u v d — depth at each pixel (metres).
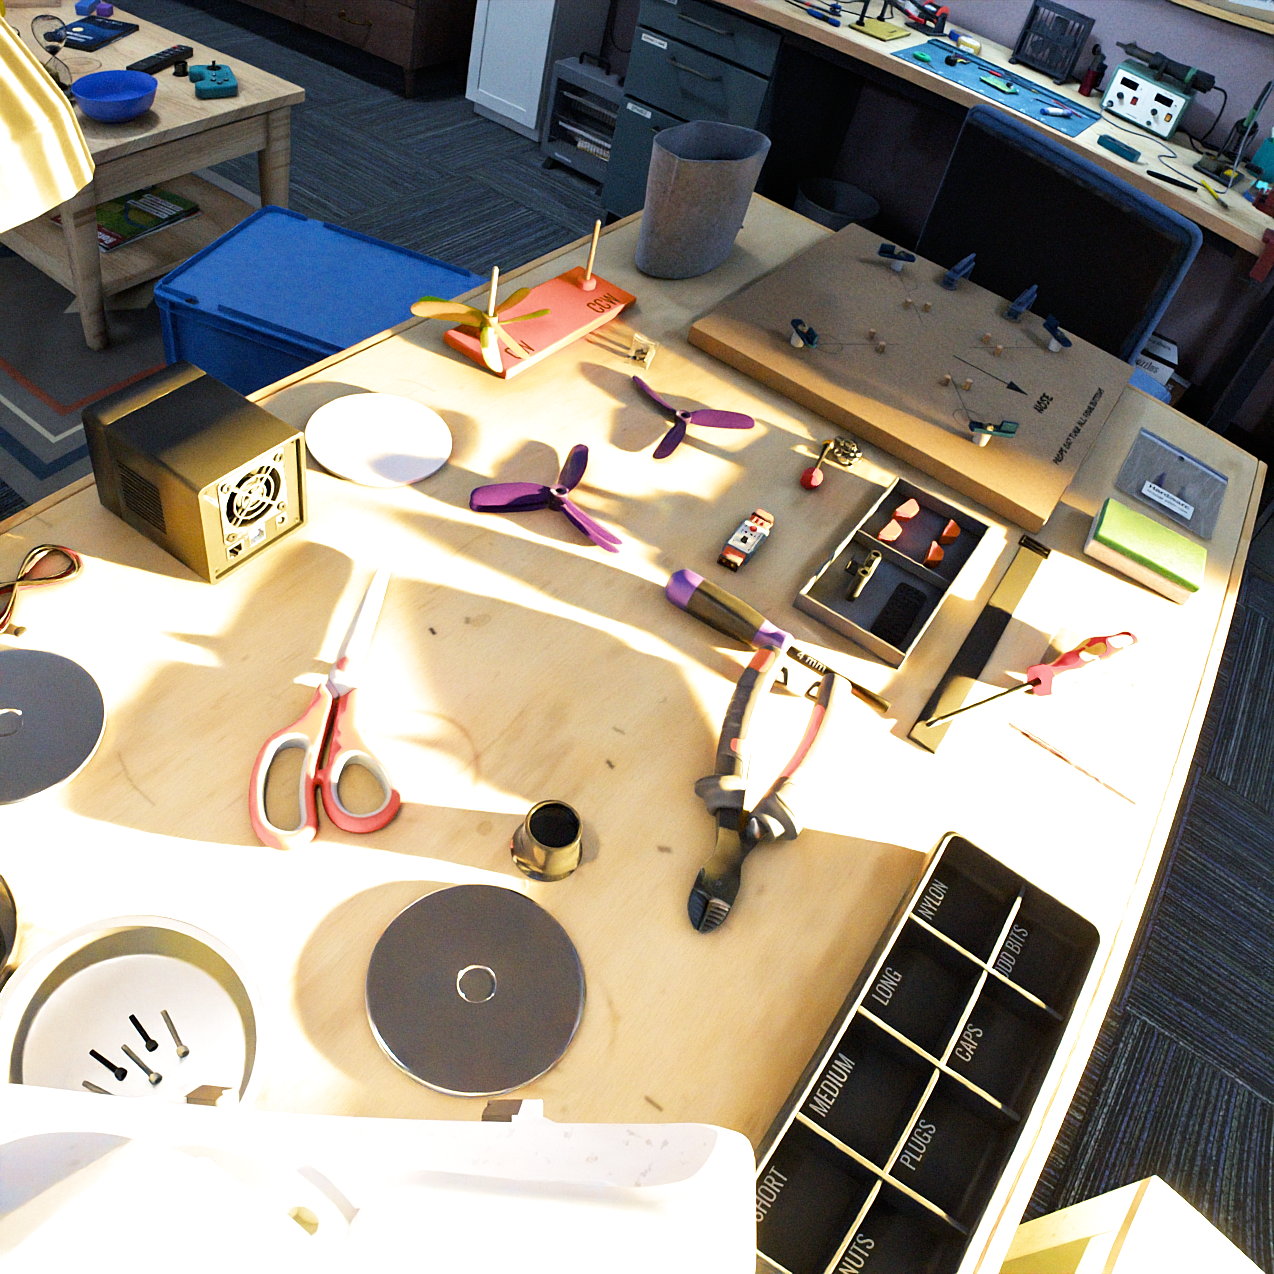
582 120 2.986
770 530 0.740
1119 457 0.912
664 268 0.956
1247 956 1.570
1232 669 2.072
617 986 0.481
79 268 1.895
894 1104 0.462
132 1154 0.122
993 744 0.637
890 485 0.783
